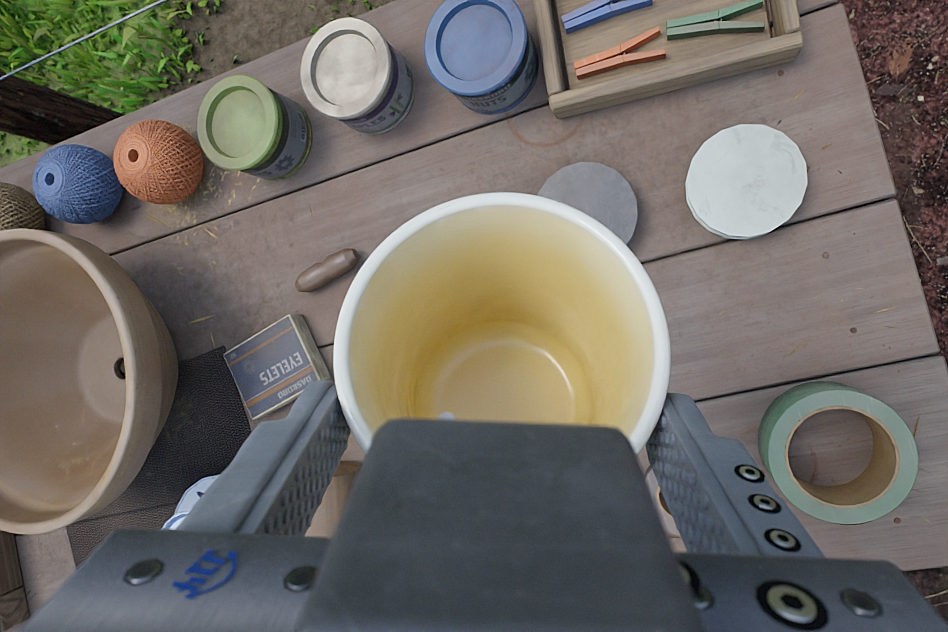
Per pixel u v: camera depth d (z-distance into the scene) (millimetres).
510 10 500
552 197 531
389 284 180
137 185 610
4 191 681
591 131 547
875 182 485
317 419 147
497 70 504
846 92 490
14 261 615
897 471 441
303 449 134
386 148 603
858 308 490
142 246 687
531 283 215
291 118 590
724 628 72
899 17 1170
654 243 533
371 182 608
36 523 565
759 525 111
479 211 179
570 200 527
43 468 640
